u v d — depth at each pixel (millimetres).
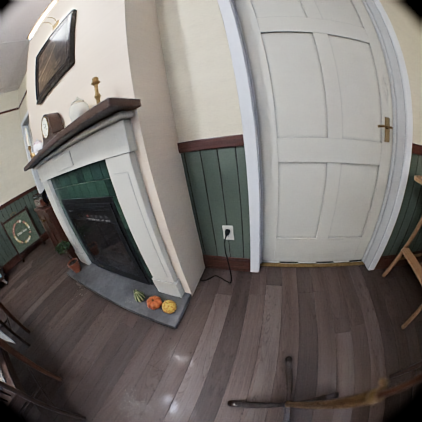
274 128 801
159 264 898
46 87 582
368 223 821
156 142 706
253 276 1129
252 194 893
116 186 727
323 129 719
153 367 602
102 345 695
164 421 308
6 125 1155
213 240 1150
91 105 609
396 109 433
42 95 619
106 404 333
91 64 500
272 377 487
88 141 652
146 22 478
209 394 458
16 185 1546
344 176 784
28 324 660
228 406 387
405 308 426
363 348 412
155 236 798
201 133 834
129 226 831
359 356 386
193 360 643
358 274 855
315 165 825
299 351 572
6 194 1368
